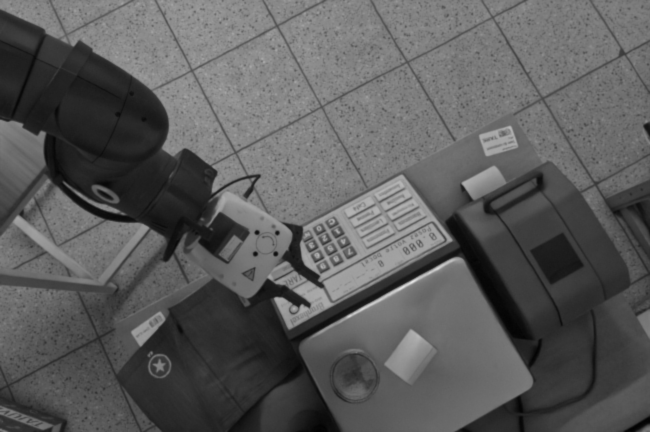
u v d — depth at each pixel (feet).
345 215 3.306
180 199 2.246
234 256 2.399
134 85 1.831
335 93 6.266
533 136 6.155
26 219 6.112
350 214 3.284
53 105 1.666
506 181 3.488
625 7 6.361
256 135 6.209
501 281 2.940
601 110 6.186
